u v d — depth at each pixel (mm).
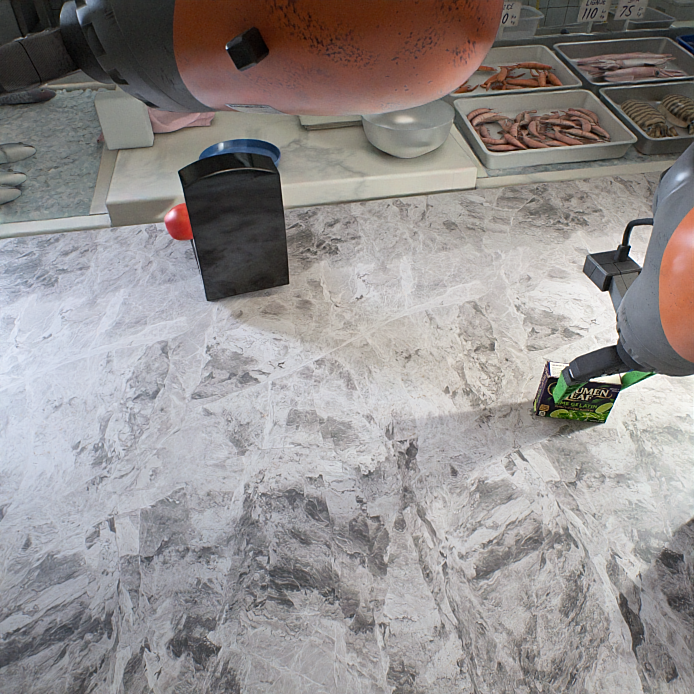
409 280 959
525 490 662
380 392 775
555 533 622
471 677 520
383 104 265
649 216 1102
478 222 1091
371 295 930
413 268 984
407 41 222
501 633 547
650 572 590
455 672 523
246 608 567
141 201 1136
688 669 523
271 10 223
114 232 1077
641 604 566
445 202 1148
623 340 544
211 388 784
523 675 521
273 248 860
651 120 1472
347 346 842
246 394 775
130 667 529
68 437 724
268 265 879
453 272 974
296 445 712
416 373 801
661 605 565
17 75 320
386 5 208
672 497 653
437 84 254
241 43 226
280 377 798
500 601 570
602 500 651
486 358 821
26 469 689
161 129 1343
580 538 618
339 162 1241
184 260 1008
